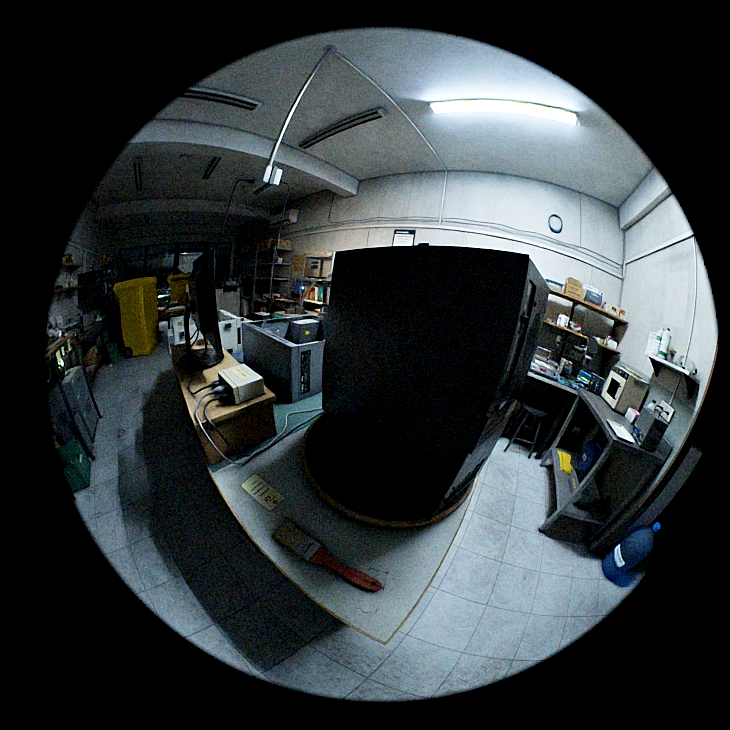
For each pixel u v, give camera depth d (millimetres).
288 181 2562
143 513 443
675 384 370
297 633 305
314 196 3217
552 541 751
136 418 1014
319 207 3210
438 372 279
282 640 244
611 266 1201
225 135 833
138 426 960
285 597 470
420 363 302
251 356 800
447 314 257
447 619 433
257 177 597
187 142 564
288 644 233
